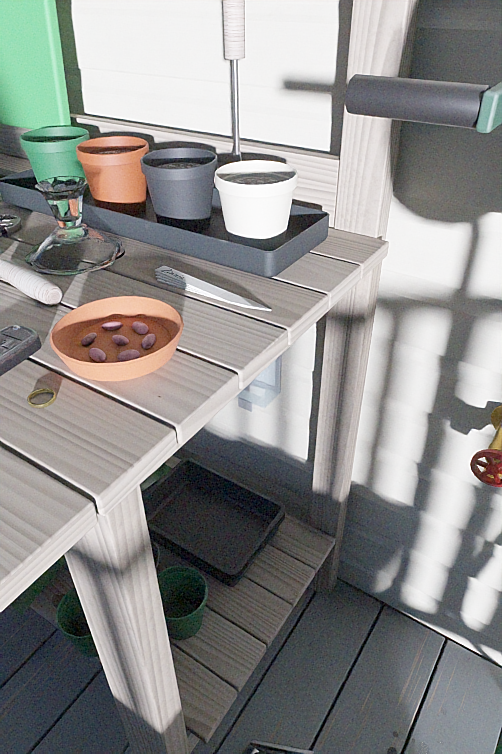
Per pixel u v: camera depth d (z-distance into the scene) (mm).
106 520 436
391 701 1078
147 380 491
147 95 910
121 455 416
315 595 1261
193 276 654
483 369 830
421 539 1075
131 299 566
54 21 816
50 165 812
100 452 419
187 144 836
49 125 900
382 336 888
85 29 909
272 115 802
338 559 1209
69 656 1156
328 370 908
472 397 853
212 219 791
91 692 1098
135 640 547
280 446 1171
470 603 1089
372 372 936
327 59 719
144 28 846
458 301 794
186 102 873
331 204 753
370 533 1162
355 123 680
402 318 851
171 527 1122
